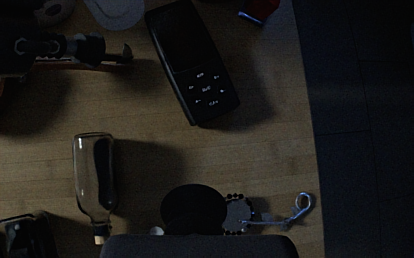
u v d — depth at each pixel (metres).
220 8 0.346
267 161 0.331
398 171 1.230
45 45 0.144
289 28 0.354
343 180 1.189
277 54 0.348
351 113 1.229
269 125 0.336
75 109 0.311
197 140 0.324
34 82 0.309
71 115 0.310
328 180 1.180
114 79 0.320
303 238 0.326
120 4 0.329
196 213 0.102
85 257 0.294
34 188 0.296
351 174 1.197
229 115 0.332
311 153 0.339
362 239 1.170
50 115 0.307
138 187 0.310
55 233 0.293
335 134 1.208
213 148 0.325
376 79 1.269
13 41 0.133
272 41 0.349
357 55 1.272
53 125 0.306
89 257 0.295
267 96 0.340
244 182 0.325
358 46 1.277
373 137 1.231
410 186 1.231
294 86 0.346
